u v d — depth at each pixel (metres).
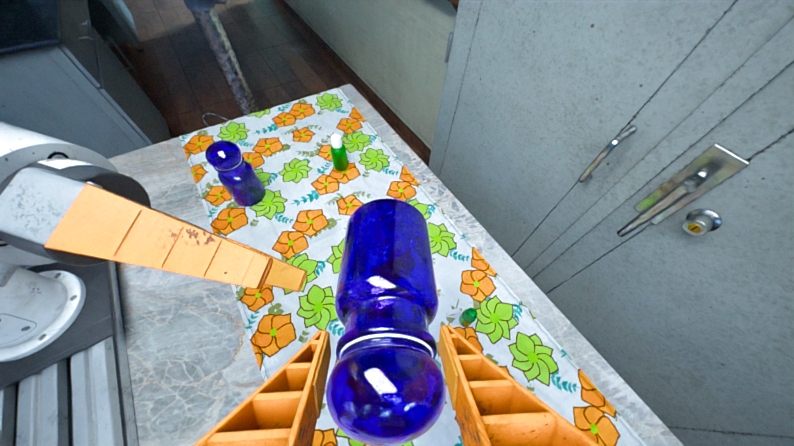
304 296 0.480
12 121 1.036
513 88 0.527
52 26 0.962
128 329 0.441
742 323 0.387
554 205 0.566
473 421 0.089
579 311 0.639
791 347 0.355
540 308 0.487
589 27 0.384
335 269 0.509
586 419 0.401
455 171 0.807
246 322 0.453
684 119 0.342
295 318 0.460
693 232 0.366
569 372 0.433
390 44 1.613
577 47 0.407
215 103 2.041
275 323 0.454
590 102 0.425
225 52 1.264
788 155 0.289
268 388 0.101
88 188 0.106
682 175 0.367
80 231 0.104
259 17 2.794
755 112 0.295
